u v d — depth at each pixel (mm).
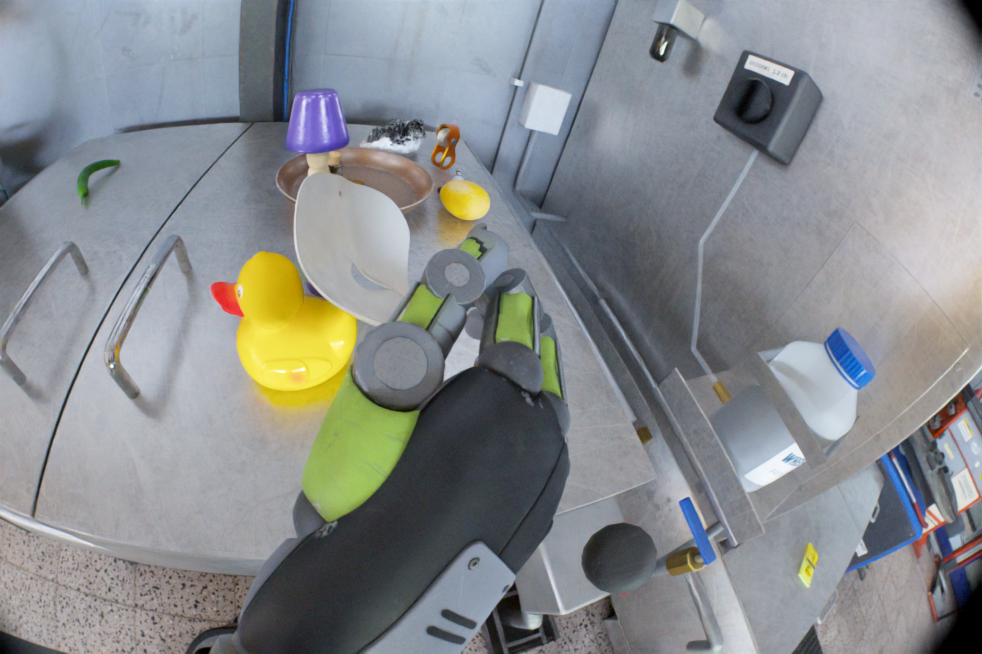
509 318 103
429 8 589
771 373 254
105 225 272
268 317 180
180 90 541
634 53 600
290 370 198
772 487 302
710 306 499
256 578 54
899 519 503
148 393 176
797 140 308
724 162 449
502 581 70
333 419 72
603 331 774
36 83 308
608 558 107
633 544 108
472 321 158
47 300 181
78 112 435
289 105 608
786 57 294
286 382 199
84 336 179
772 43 307
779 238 371
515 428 75
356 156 479
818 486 280
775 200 371
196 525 134
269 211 360
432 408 76
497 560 67
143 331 206
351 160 477
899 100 155
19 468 89
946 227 133
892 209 202
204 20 453
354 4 544
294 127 191
